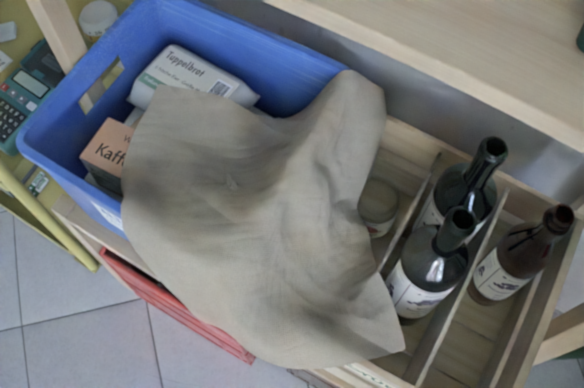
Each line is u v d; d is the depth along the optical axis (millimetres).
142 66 807
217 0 892
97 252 999
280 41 697
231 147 715
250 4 857
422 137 709
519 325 703
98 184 753
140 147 687
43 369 1161
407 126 715
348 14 366
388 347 611
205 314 656
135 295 1231
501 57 352
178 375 1160
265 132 735
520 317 707
